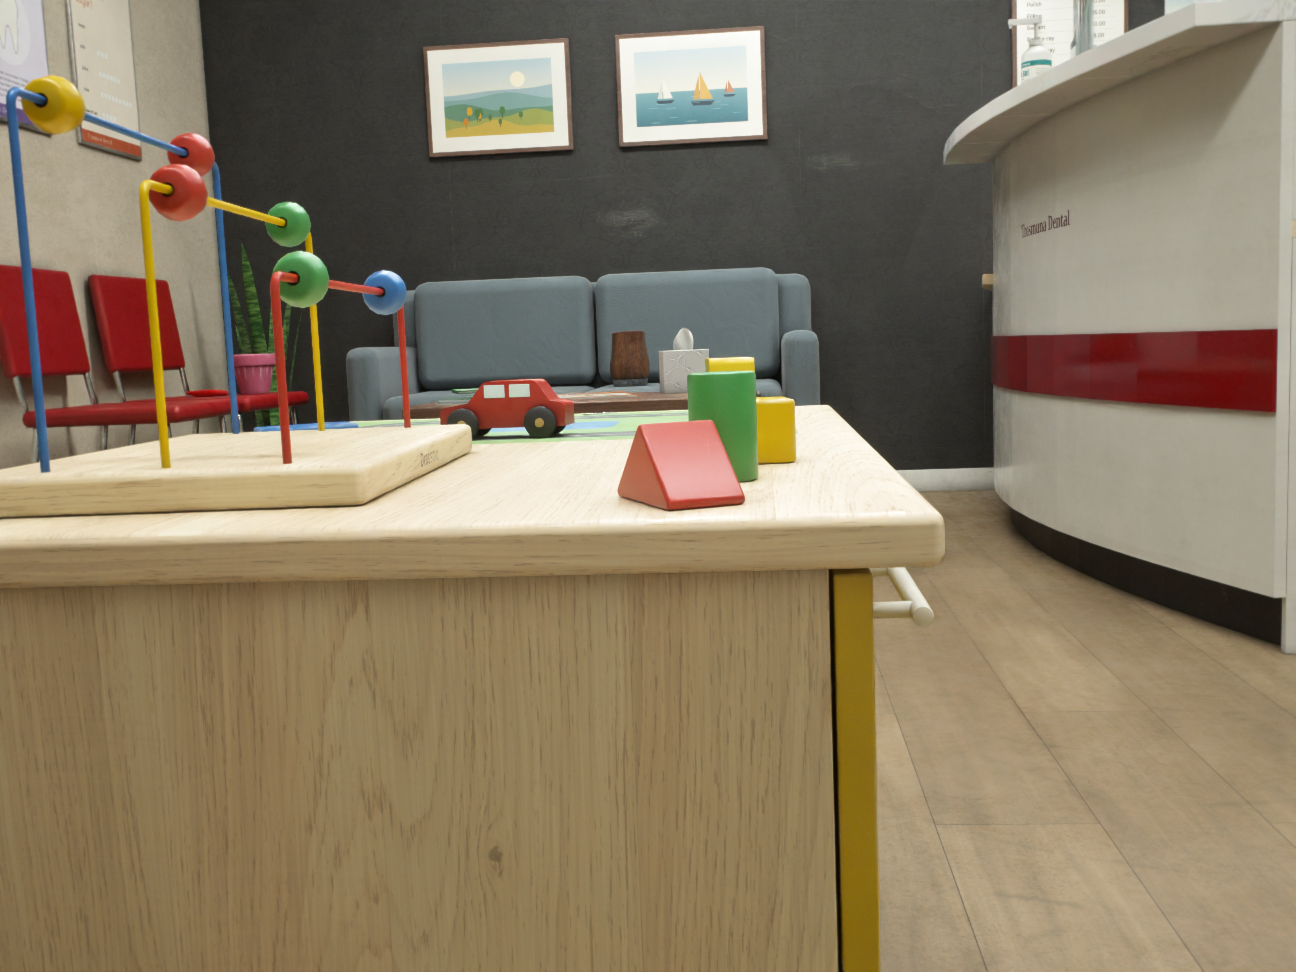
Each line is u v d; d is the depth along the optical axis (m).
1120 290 2.599
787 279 4.377
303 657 0.598
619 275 4.321
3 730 0.616
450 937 0.608
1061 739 1.776
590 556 0.560
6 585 0.587
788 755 0.583
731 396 0.678
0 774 0.619
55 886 0.623
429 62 4.567
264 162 4.681
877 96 4.464
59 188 3.669
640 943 0.600
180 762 0.610
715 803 0.589
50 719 0.613
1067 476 2.903
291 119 4.653
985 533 3.599
